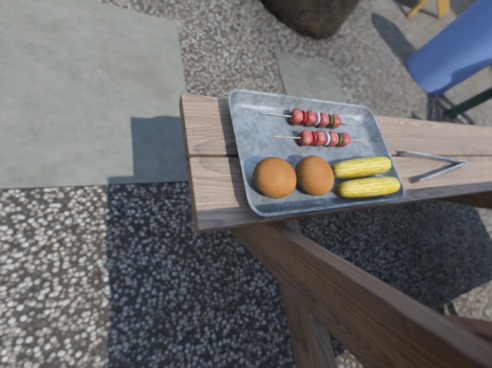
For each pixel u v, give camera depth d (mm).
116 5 1008
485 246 1465
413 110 1744
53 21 862
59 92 781
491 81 2726
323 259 333
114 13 982
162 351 647
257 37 1319
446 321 220
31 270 602
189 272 744
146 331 648
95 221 694
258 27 1356
